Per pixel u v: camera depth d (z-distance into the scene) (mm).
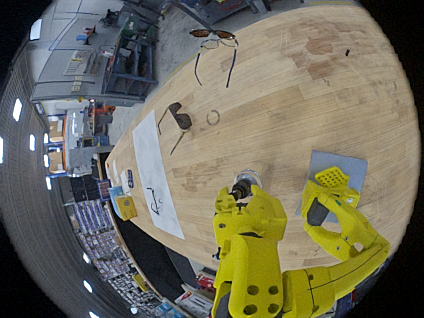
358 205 121
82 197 1632
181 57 1519
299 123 224
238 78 299
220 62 323
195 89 394
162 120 524
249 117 297
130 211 913
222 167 361
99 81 1484
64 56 743
